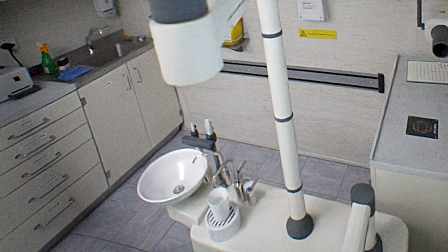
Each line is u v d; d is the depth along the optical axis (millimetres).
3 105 1816
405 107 1409
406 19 1805
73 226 2063
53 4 2221
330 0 1939
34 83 2015
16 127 1716
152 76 2464
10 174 1734
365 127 2128
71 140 1924
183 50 306
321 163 2304
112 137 2156
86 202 2036
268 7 792
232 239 1013
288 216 1071
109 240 1938
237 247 988
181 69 312
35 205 1835
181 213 1095
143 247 1857
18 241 1824
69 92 1899
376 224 1013
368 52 1953
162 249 1825
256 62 2286
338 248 954
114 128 2168
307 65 2146
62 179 1909
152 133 2466
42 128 1808
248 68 2325
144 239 1895
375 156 1157
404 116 1352
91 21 2466
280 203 1123
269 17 799
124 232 1959
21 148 1743
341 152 2266
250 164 2362
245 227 1047
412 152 1156
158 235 1901
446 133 1229
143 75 2387
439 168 1074
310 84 2184
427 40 1418
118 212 2087
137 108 2339
